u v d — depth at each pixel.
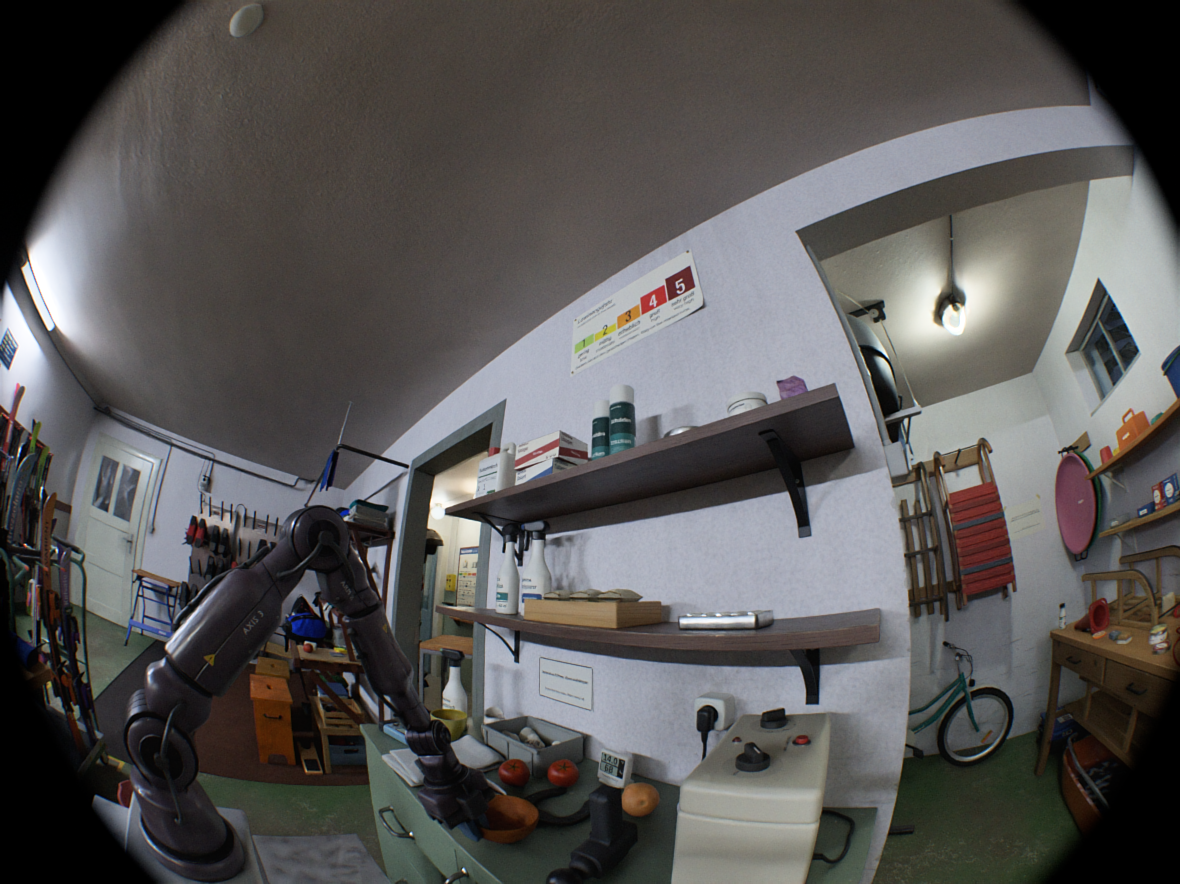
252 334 1.281
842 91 0.487
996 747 0.743
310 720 1.805
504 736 0.669
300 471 3.346
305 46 0.293
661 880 0.261
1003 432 1.454
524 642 0.979
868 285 1.110
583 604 0.634
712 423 0.528
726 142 0.717
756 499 0.665
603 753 0.618
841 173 0.672
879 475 0.515
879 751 0.353
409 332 1.452
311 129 0.539
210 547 2.248
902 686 0.377
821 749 0.250
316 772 1.151
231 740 0.998
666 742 0.610
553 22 0.425
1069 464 0.931
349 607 0.324
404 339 1.494
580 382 1.147
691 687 0.625
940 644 1.437
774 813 0.184
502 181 0.849
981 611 1.308
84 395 1.034
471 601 4.147
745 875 0.162
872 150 0.607
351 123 0.571
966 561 1.305
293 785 0.942
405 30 0.370
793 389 0.482
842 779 0.369
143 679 0.842
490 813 0.399
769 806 0.189
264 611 0.230
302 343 1.421
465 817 0.315
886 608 0.444
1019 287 0.825
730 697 0.555
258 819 0.541
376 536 2.163
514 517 1.061
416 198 0.860
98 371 1.013
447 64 0.491
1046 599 0.973
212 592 0.197
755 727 0.348
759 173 0.791
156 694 0.097
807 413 0.450
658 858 0.314
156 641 1.512
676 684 0.648
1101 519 0.650
